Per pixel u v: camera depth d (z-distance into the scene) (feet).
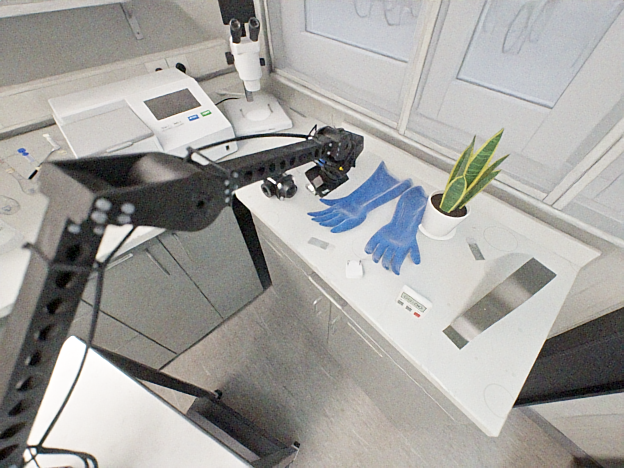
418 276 2.120
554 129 1.688
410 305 1.845
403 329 1.847
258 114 3.562
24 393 0.766
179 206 0.854
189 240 2.948
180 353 4.482
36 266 0.701
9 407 0.748
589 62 1.427
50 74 3.041
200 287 3.561
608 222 1.740
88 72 3.130
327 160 2.059
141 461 1.304
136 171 0.891
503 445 3.710
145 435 1.369
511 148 1.928
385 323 1.874
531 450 3.676
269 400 4.050
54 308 0.826
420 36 1.998
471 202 2.593
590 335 2.318
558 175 1.805
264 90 4.491
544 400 3.072
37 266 0.699
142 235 2.405
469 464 3.581
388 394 2.958
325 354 4.478
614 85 1.405
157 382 2.505
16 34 2.719
